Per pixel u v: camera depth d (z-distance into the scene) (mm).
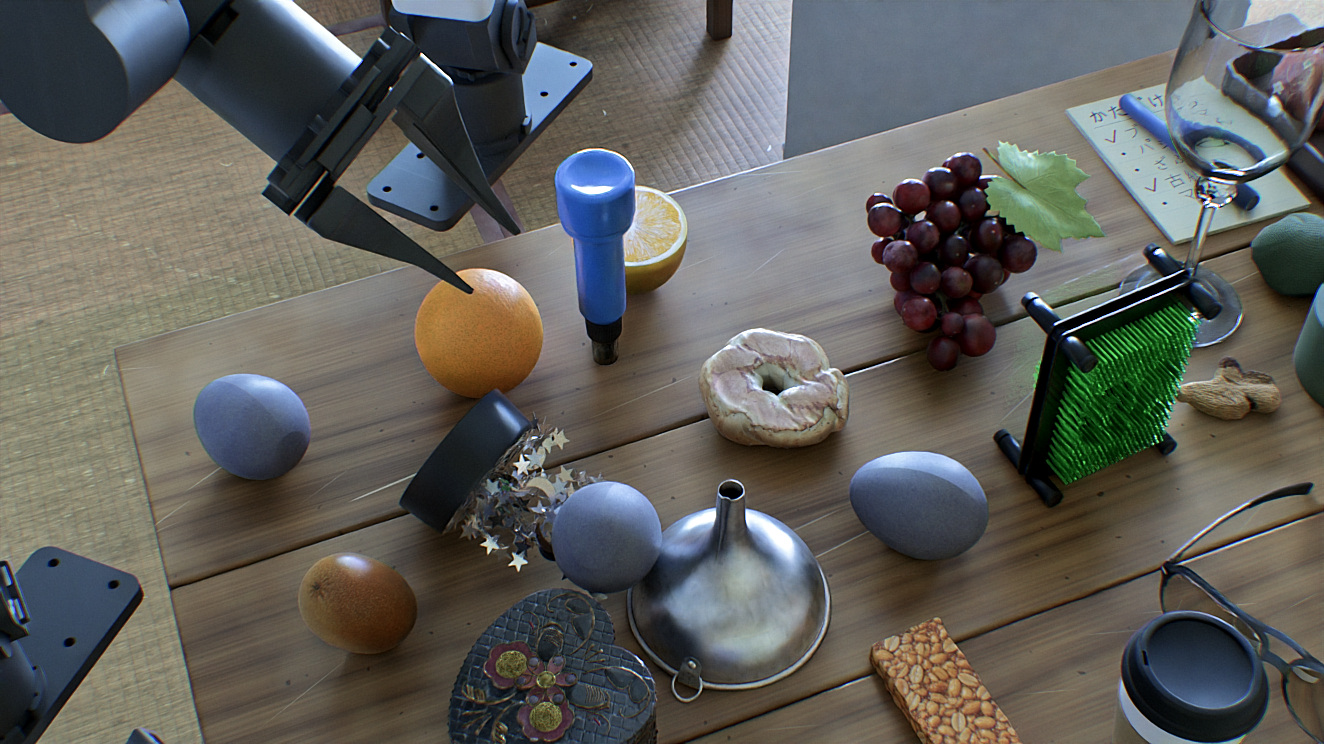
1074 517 955
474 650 836
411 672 893
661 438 1000
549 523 930
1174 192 1132
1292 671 835
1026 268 1044
